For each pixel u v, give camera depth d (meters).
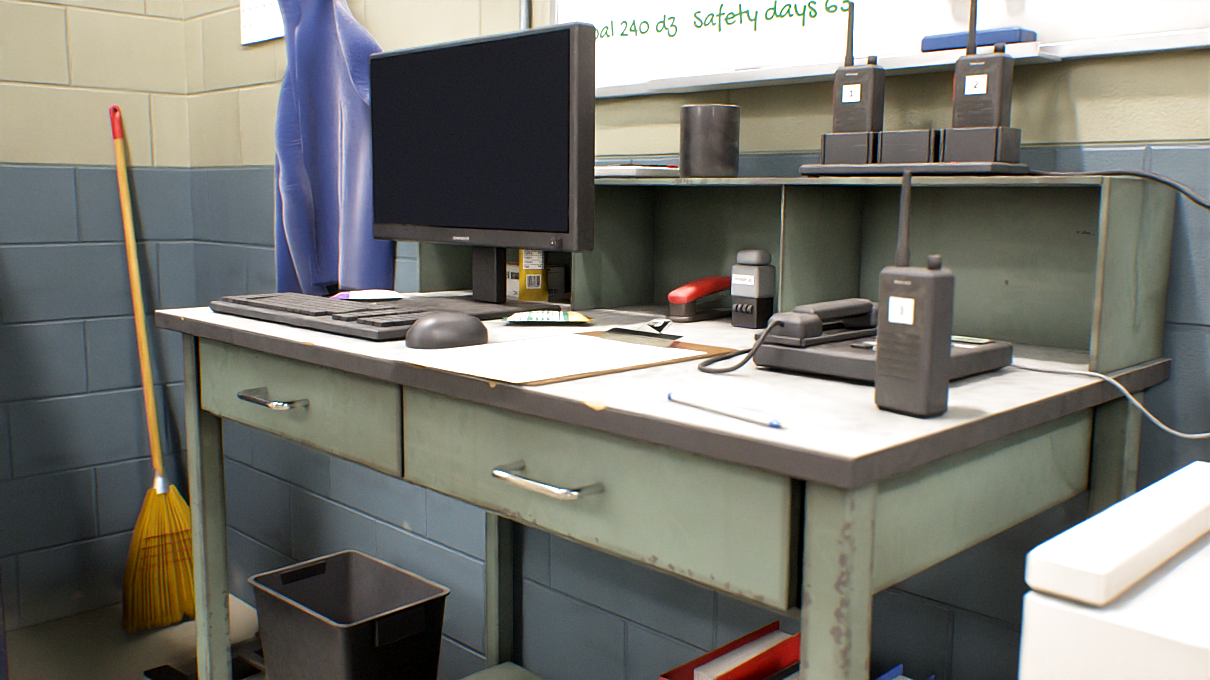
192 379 1.556
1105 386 1.043
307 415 1.322
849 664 0.783
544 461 1.002
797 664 1.392
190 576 2.830
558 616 1.995
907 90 1.387
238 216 2.786
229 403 1.479
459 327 1.215
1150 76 1.176
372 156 1.710
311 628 1.970
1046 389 0.982
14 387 2.709
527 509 1.027
